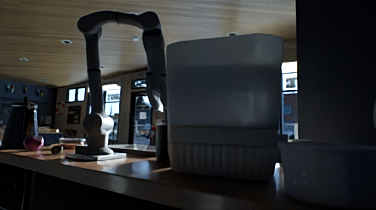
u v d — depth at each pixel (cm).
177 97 57.3
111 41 525.2
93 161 76.2
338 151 34.7
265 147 50.9
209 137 53.9
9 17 419.5
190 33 483.0
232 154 52.1
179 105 56.9
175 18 422.5
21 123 108.5
